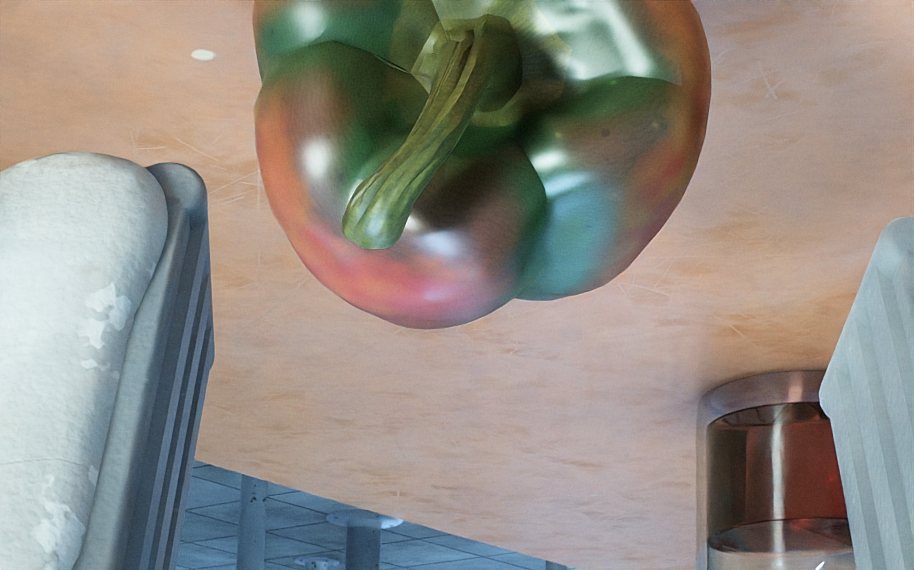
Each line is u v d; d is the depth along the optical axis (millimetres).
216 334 505
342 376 544
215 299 475
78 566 70
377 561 4153
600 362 525
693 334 498
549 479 674
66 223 81
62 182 83
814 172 386
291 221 250
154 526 76
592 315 483
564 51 255
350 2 248
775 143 371
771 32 323
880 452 86
